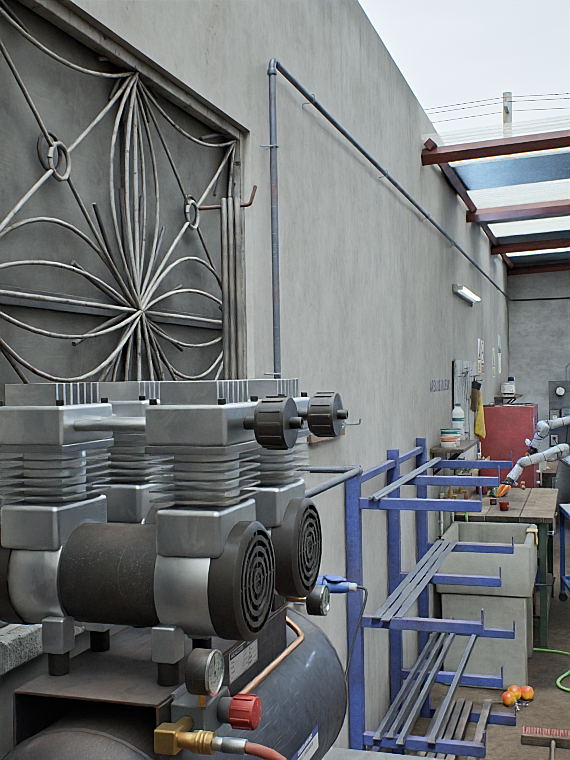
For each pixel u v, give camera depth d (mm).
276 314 2633
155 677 1206
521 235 9228
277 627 1535
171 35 2057
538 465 8571
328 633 3243
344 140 3571
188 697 1152
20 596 1230
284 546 1365
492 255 9587
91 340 1824
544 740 4529
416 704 3757
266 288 2656
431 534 5471
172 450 1161
